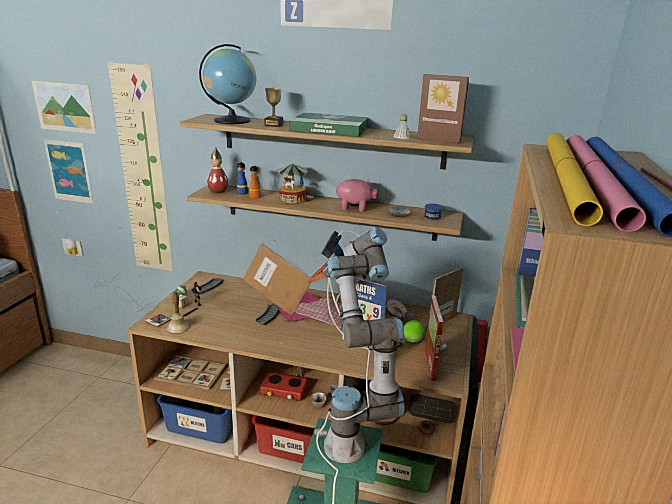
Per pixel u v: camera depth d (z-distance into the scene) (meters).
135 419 2.432
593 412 0.875
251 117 2.147
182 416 2.186
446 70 1.881
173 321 2.019
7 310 2.656
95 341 2.885
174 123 2.251
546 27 1.750
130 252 2.590
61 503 2.015
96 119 2.346
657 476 0.890
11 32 2.290
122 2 2.105
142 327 2.050
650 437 0.865
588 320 0.816
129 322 2.774
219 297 2.287
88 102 2.320
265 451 2.146
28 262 2.728
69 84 2.311
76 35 2.214
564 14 1.723
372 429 1.726
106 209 2.526
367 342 1.507
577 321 0.821
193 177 2.330
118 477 2.131
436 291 2.047
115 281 2.689
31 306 2.786
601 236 0.771
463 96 1.748
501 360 1.401
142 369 2.145
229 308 2.203
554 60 1.780
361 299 1.990
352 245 1.677
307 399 2.098
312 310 2.177
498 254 2.093
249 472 2.170
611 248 0.765
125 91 2.252
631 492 0.915
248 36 2.023
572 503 0.957
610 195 0.846
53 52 2.274
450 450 1.876
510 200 1.998
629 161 1.209
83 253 2.672
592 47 1.737
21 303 2.724
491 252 2.098
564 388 0.872
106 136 2.367
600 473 0.917
